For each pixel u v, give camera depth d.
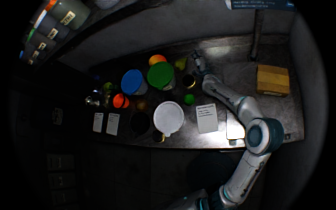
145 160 1.711
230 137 0.588
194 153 1.509
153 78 0.757
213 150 1.438
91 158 2.089
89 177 2.036
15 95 1.498
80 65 1.028
